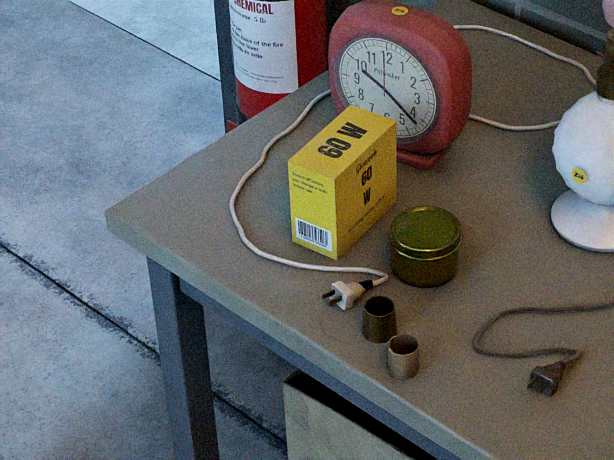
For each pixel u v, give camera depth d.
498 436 1.488
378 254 1.704
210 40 3.541
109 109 3.342
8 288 2.899
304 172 1.647
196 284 1.713
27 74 3.462
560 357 1.568
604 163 1.611
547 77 1.958
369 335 1.592
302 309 1.639
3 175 3.174
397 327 1.612
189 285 1.811
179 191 1.806
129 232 1.766
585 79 1.951
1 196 3.119
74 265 2.943
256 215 1.766
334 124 1.700
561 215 1.716
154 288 1.856
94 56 3.508
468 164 1.824
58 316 2.833
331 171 1.635
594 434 1.485
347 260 1.698
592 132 1.612
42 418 2.635
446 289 1.655
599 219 1.690
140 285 2.891
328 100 1.938
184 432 1.995
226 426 2.603
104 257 2.958
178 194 1.802
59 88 3.413
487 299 1.640
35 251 2.980
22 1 3.709
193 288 1.808
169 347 1.905
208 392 1.973
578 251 1.694
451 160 1.831
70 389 2.686
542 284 1.655
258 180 1.816
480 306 1.632
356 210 1.694
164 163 3.183
